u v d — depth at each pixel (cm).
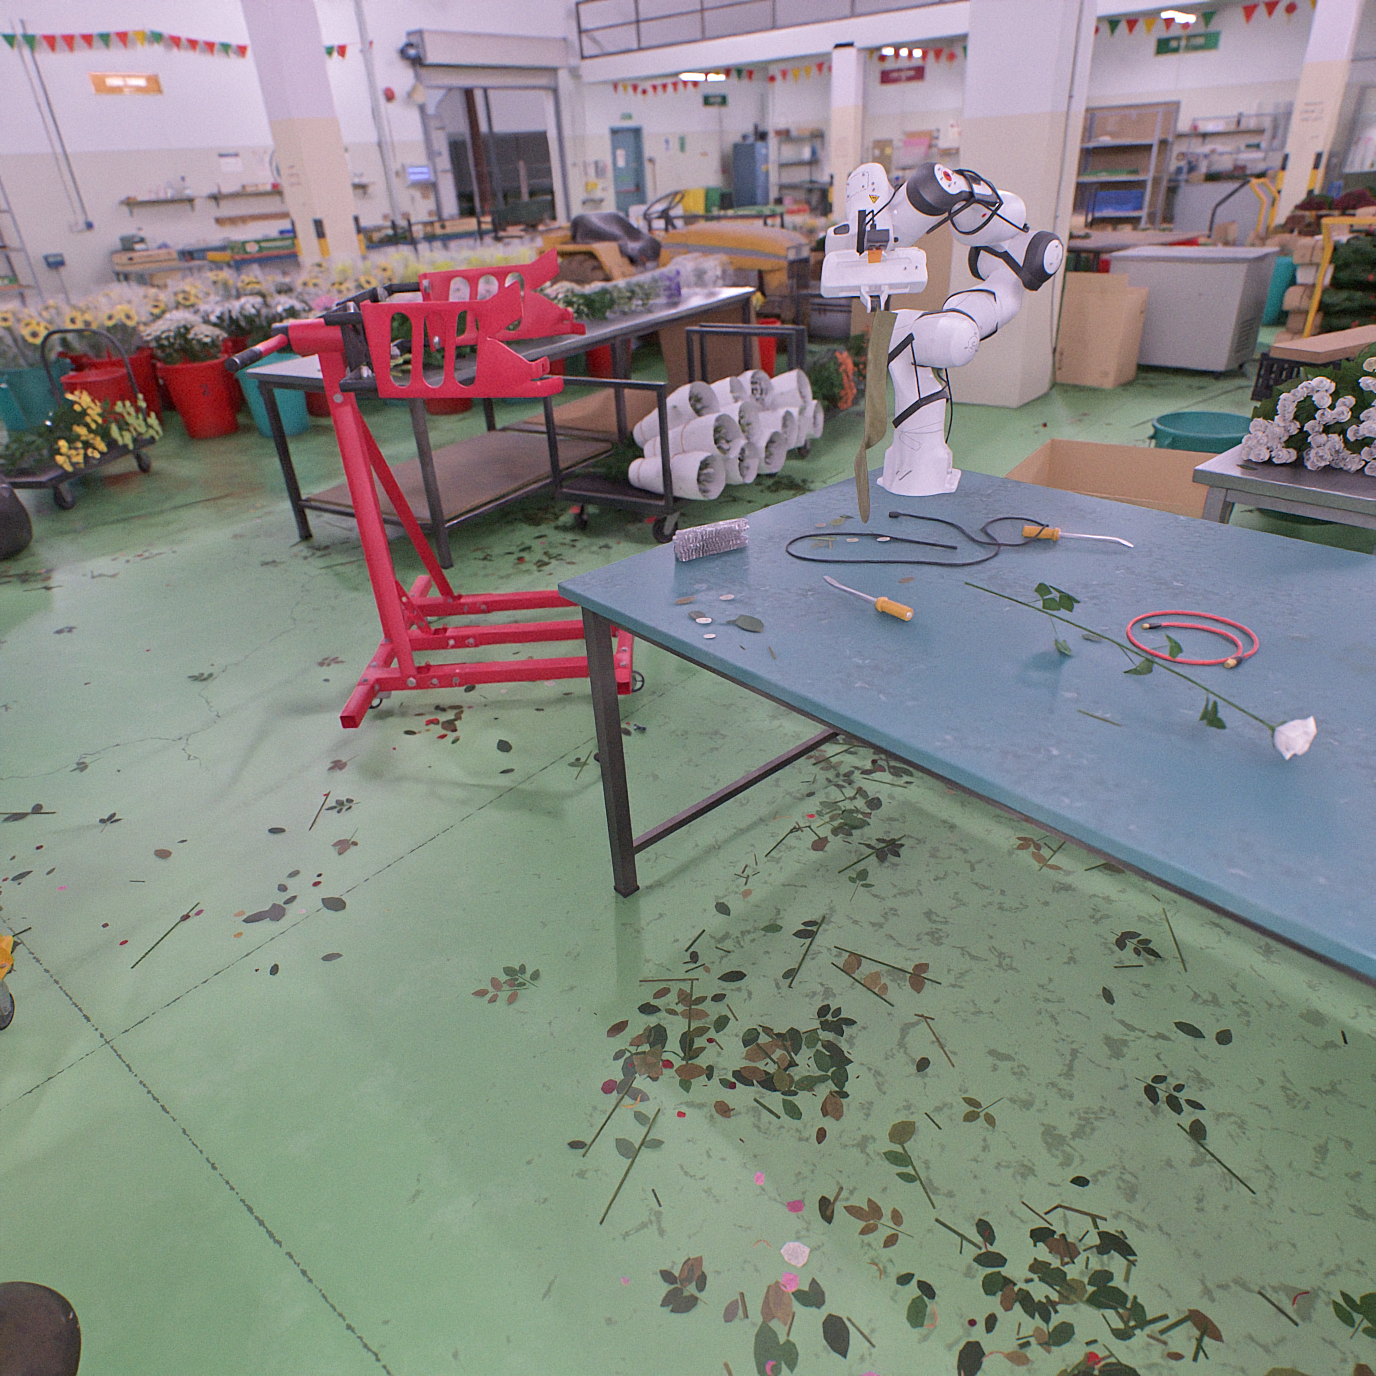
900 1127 164.2
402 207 1595.1
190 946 213.4
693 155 2080.6
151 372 683.1
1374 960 91.3
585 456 481.9
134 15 1237.7
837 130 1444.2
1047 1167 156.5
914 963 197.1
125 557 444.1
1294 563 172.9
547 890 223.3
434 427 638.2
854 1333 136.2
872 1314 138.3
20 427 698.6
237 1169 164.3
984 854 226.0
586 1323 139.4
